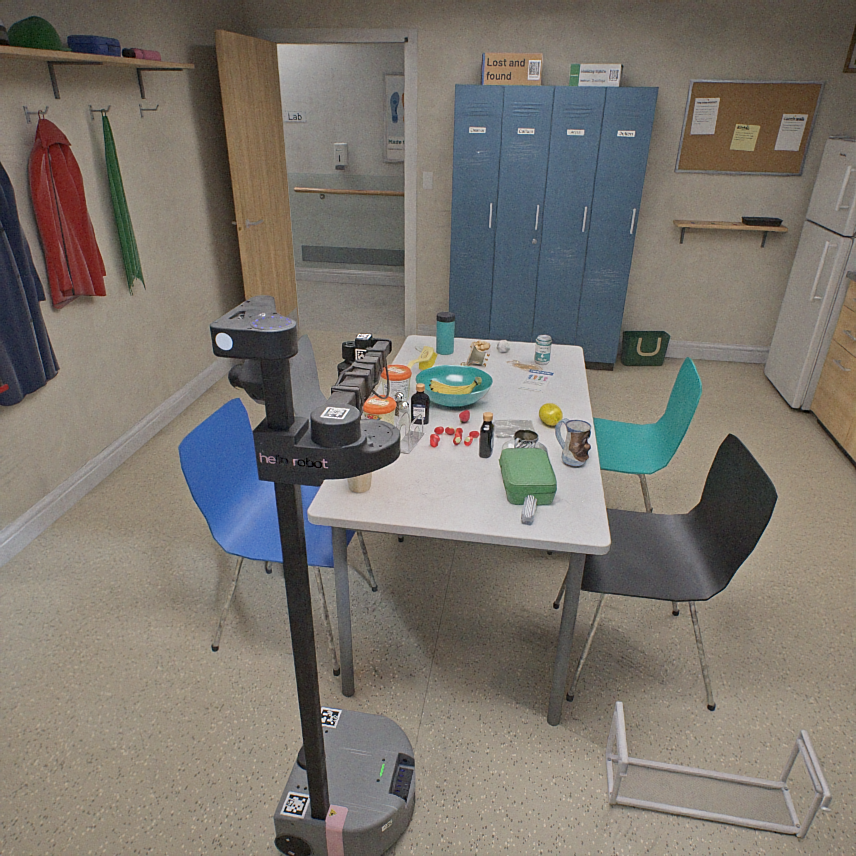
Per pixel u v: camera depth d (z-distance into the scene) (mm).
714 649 2311
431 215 4749
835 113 4080
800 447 3673
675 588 1933
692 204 4444
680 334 4859
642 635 2366
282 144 4640
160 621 2393
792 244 4460
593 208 4136
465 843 1697
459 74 4308
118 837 1698
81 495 3109
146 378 3593
